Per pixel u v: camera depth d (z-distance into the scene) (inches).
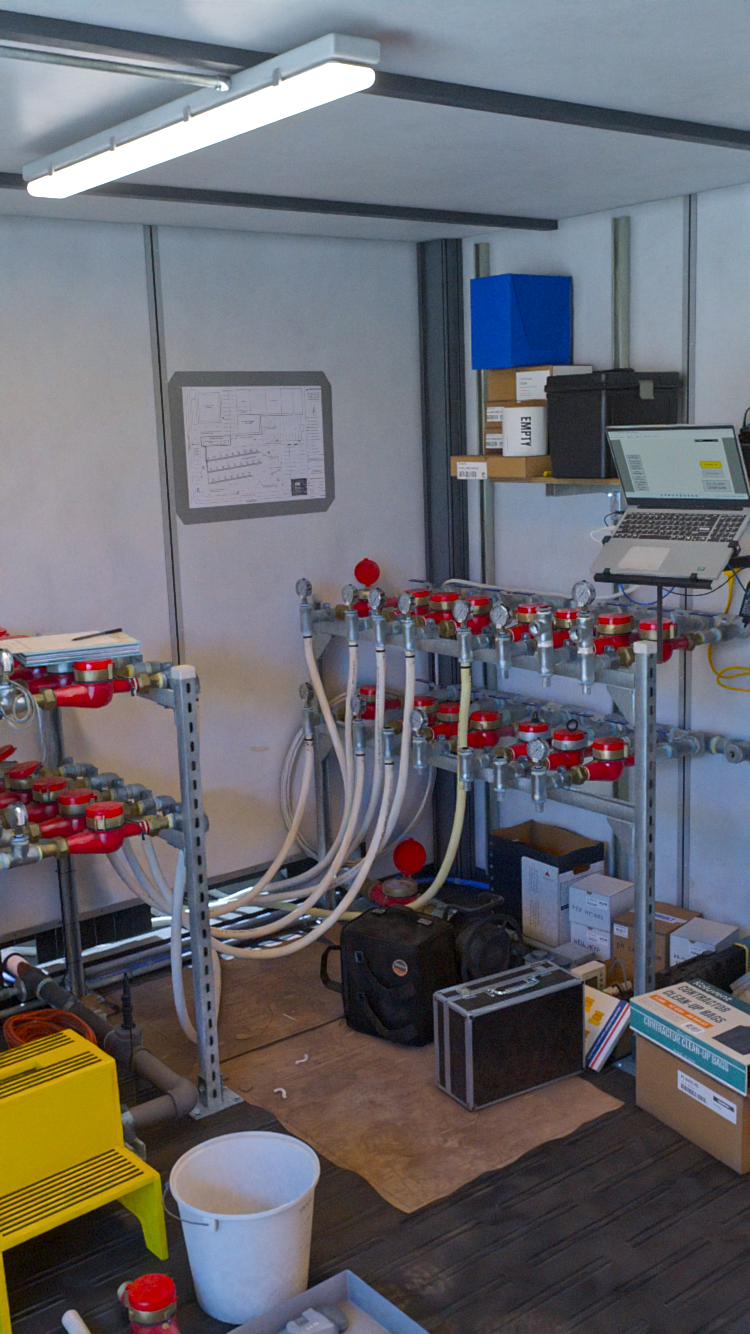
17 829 125.77
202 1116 137.22
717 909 168.26
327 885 173.10
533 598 181.05
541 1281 109.59
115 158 104.82
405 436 193.43
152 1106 130.87
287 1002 163.65
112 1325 106.12
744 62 96.54
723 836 165.75
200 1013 137.19
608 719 168.20
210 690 178.68
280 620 184.18
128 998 142.52
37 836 133.33
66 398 160.55
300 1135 133.09
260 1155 113.73
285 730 187.22
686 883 171.61
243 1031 156.27
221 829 182.78
